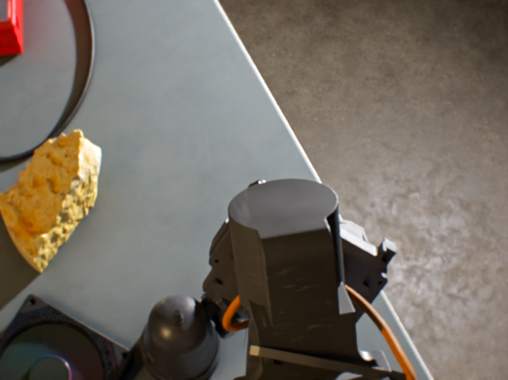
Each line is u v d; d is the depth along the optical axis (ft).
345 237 2.422
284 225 2.020
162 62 4.289
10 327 3.821
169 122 4.201
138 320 3.931
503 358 6.559
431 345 6.577
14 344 3.821
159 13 4.365
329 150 6.997
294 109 7.089
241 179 4.129
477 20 7.361
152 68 4.279
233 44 4.325
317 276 1.999
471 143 7.044
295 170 4.148
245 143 4.180
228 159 4.156
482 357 6.559
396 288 6.695
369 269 2.447
